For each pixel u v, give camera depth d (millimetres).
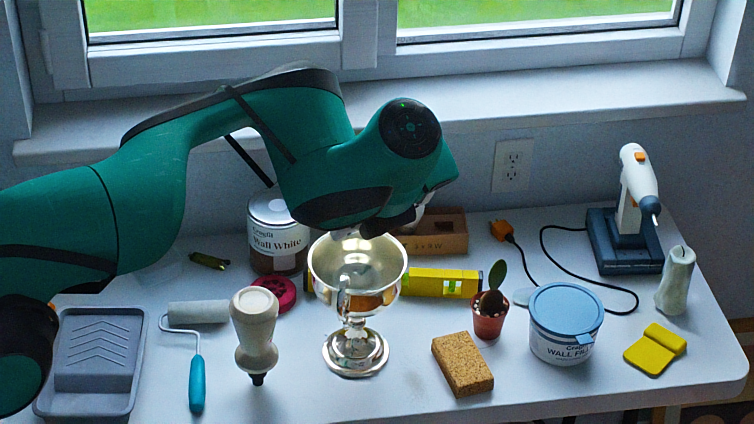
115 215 1135
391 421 1852
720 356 1954
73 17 1950
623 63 2200
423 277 2018
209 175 2100
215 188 2120
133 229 1144
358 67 2094
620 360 1943
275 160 1301
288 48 2048
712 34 2184
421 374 1913
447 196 2212
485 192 2220
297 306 2024
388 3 2048
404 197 1363
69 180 1137
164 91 2091
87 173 1150
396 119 1262
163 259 2106
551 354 1918
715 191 2306
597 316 1908
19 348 1083
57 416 1772
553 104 2098
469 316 2013
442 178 1414
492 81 2148
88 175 1147
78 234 1117
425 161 1267
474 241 2157
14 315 1090
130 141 1204
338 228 1326
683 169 2258
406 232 2119
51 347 1117
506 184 2208
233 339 1963
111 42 2031
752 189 2317
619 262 2071
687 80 2162
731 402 2639
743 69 2131
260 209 2027
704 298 2056
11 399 1095
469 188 2208
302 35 2065
